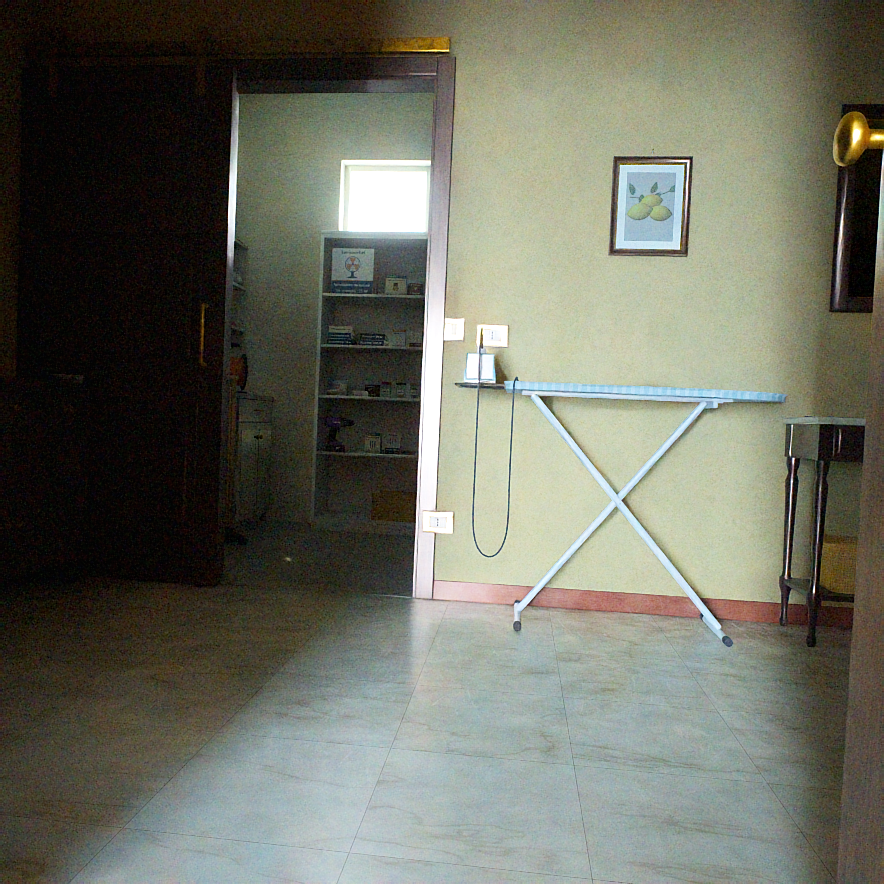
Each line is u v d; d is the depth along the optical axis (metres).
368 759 1.566
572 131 2.895
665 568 2.905
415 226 4.999
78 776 1.441
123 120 3.032
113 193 3.055
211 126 2.986
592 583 2.939
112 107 3.036
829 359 2.814
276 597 2.924
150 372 3.047
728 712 1.919
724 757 1.651
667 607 2.900
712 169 2.841
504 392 2.955
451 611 2.825
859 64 2.771
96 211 3.052
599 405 2.915
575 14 2.881
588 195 2.896
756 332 2.841
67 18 3.113
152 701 1.827
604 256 2.896
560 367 2.928
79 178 3.061
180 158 3.010
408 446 4.908
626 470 2.911
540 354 2.935
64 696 1.835
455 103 2.943
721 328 2.855
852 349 2.804
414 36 2.953
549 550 2.954
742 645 2.537
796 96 2.799
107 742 1.593
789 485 2.793
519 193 2.925
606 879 1.184
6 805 1.326
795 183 2.809
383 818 1.337
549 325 2.927
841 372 2.810
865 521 0.757
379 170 4.993
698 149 2.844
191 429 3.048
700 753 1.666
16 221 3.093
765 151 2.817
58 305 3.088
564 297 2.918
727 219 2.840
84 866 1.160
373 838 1.272
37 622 2.449
